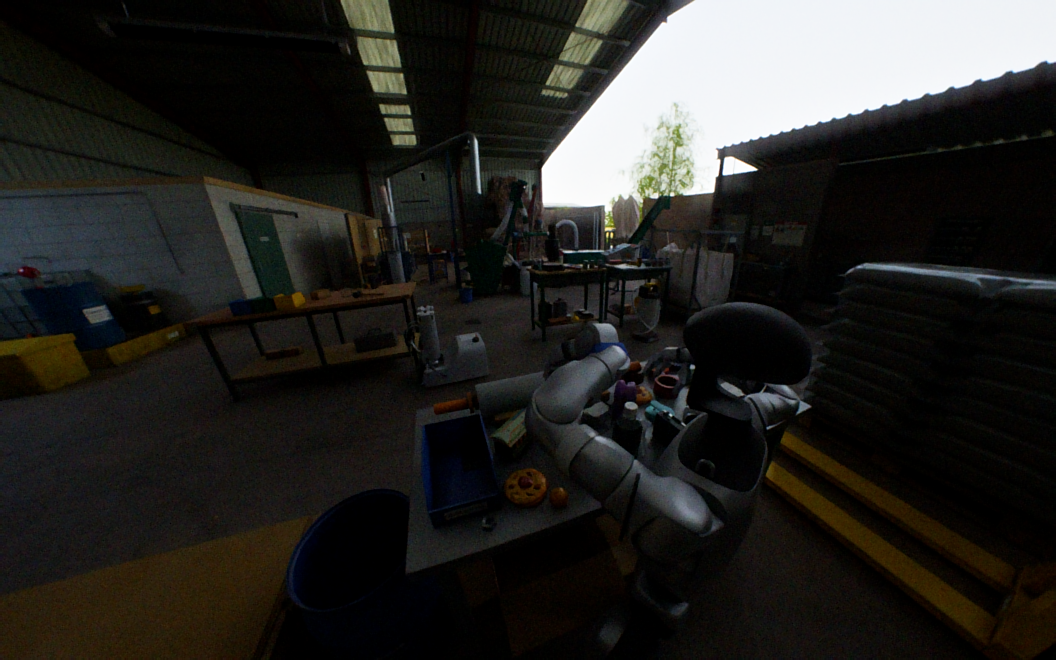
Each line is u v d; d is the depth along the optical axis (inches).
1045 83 83.24
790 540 46.65
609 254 225.03
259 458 67.59
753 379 10.40
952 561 38.77
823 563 42.34
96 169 210.02
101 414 83.80
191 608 25.02
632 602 19.83
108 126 221.65
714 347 11.18
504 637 36.22
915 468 52.92
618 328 159.85
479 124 443.08
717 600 39.21
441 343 144.41
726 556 11.62
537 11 244.48
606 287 166.74
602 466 11.41
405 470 66.31
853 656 31.28
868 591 37.75
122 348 125.46
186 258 153.88
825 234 212.90
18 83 164.04
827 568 41.54
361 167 497.78
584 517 22.46
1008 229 127.50
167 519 50.00
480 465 27.14
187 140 307.40
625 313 160.45
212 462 65.40
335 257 348.24
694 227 344.71
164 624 23.56
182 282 156.97
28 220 120.49
